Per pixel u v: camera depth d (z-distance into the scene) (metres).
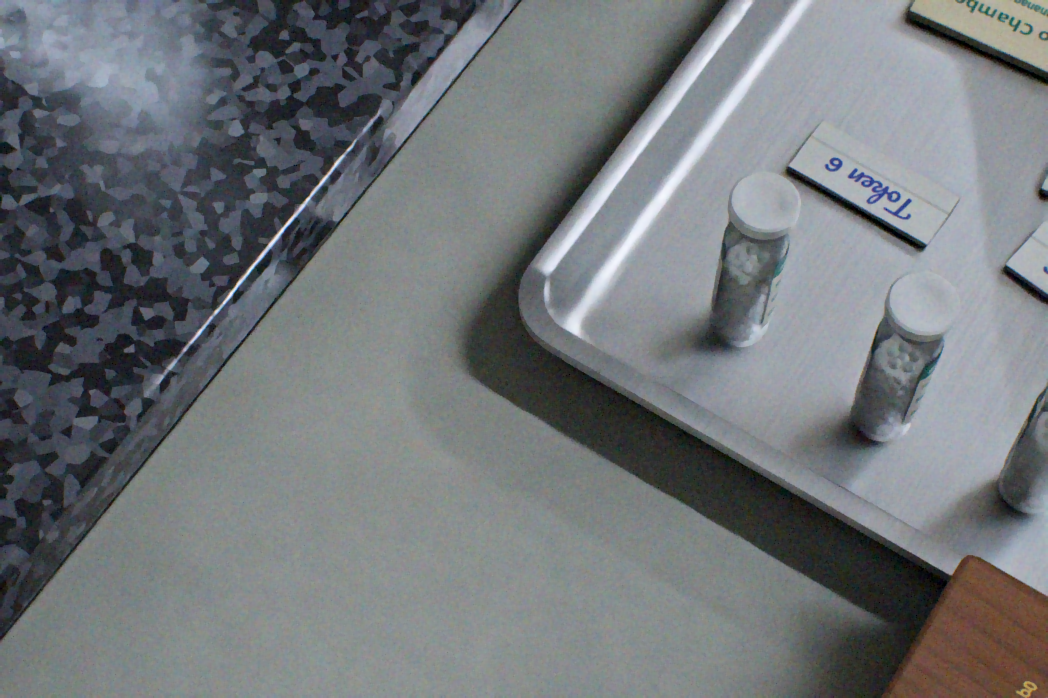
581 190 0.601
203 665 0.530
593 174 0.603
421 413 0.565
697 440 0.562
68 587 0.540
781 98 0.613
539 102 0.615
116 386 0.411
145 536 0.547
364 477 0.556
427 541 0.547
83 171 0.436
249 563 0.544
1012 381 0.568
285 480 0.555
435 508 0.552
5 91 0.445
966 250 0.589
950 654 0.487
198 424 0.563
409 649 0.533
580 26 0.629
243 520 0.550
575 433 0.563
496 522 0.550
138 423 0.411
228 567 0.543
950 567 0.519
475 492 0.554
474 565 0.544
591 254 0.579
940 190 0.594
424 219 0.595
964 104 0.613
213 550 0.545
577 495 0.554
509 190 0.600
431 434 0.562
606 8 0.632
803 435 0.560
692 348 0.572
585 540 0.548
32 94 0.445
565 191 0.600
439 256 0.589
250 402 0.566
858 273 0.585
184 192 0.433
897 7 0.630
